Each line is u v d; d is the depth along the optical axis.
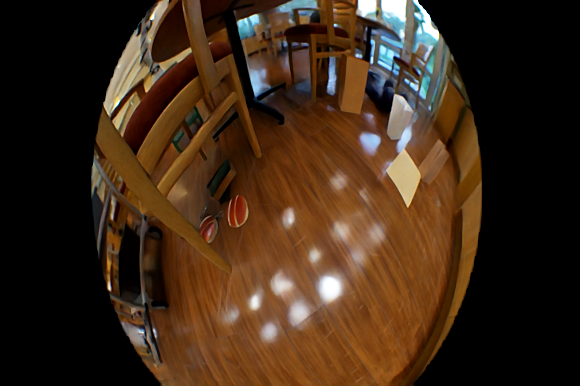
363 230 0.359
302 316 0.277
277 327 0.268
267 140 0.625
